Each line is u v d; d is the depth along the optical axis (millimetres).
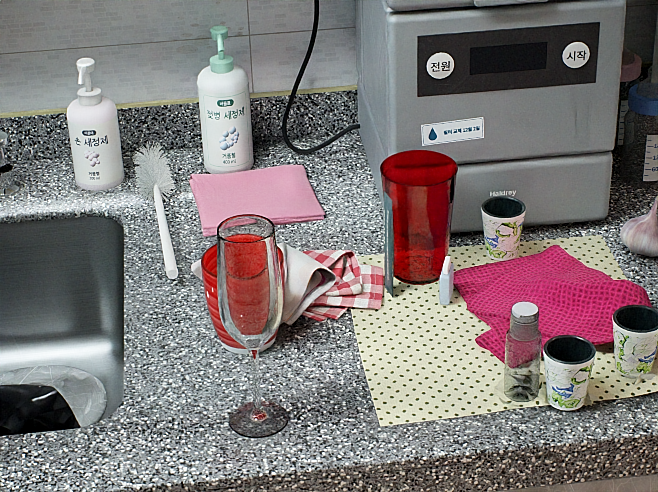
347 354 1486
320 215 1726
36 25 1794
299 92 1879
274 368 1469
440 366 1462
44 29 1798
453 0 1516
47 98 1846
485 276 1598
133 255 1668
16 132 1858
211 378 1457
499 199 1630
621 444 1361
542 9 1535
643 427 1369
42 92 1841
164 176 1781
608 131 1620
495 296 1557
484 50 1549
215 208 1742
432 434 1369
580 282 1547
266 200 1759
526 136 1610
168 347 1506
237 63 1854
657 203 1615
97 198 1789
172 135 1887
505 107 1589
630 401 1404
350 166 1841
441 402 1410
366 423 1387
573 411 1393
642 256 1633
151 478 1326
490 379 1440
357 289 1560
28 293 1818
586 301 1507
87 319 1846
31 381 1803
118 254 1786
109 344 1856
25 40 1803
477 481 1362
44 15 1789
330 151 1879
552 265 1607
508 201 1630
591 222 1701
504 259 1626
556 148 1623
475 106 1583
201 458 1349
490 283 1580
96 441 1376
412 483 1354
